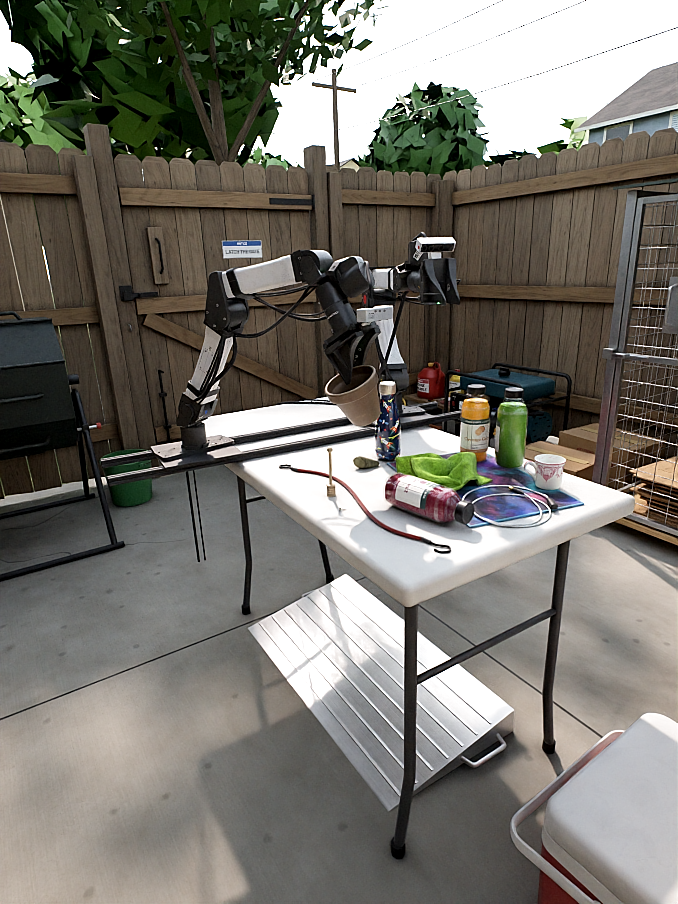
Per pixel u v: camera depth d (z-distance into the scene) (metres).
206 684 1.709
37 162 2.770
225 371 1.307
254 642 1.893
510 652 1.804
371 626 1.863
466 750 1.405
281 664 1.780
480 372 3.697
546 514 1.079
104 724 1.571
